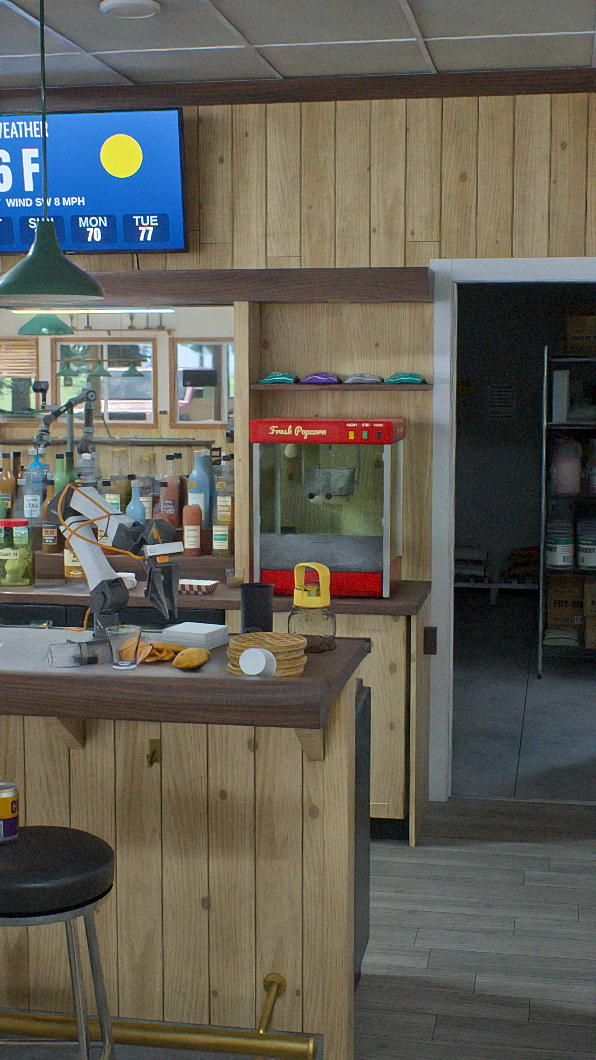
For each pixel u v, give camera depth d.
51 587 5.539
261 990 3.542
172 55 5.302
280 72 5.607
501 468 11.223
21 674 3.142
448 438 5.731
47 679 3.126
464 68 5.532
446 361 5.701
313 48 5.186
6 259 6.009
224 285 5.559
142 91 5.812
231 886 3.528
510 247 5.630
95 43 5.107
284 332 5.805
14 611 5.500
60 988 3.639
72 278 3.760
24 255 5.862
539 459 11.162
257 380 5.780
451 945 4.421
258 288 5.544
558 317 11.026
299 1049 3.301
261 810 3.494
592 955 4.346
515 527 11.250
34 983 3.651
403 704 5.281
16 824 3.050
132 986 3.603
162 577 3.468
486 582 10.779
